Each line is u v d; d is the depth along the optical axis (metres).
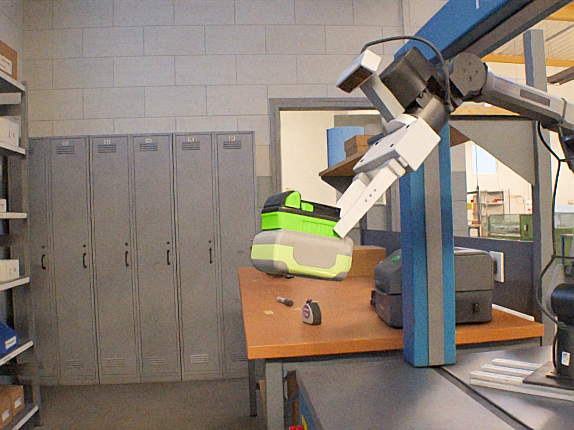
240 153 3.952
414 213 1.060
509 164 1.329
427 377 0.995
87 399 3.498
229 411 3.252
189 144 3.910
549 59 18.753
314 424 0.890
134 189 3.867
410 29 4.570
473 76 0.766
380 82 0.749
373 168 0.760
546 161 1.322
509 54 18.461
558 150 18.918
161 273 3.886
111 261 3.846
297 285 2.276
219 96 4.388
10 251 3.765
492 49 0.855
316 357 1.260
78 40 4.262
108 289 3.843
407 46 1.037
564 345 0.850
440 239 1.062
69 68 4.253
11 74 2.896
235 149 3.949
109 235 3.846
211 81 4.381
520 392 0.876
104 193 3.843
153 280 3.879
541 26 15.806
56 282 3.801
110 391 3.672
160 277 3.885
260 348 1.220
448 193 1.068
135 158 3.868
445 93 0.757
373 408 0.846
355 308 1.664
